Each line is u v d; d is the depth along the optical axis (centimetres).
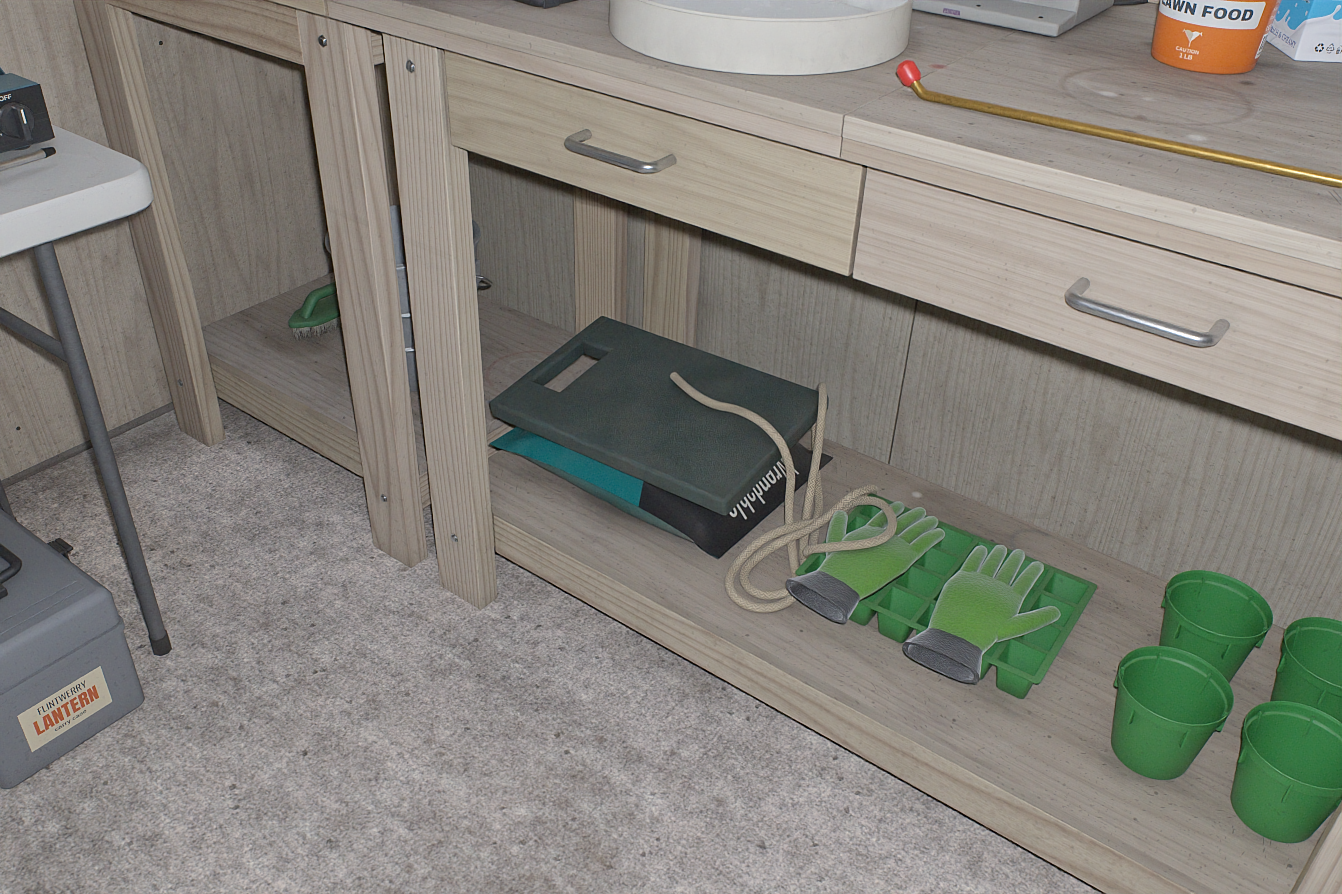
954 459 177.7
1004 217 96.1
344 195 150.6
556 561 164.5
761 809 147.0
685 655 155.7
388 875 137.5
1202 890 119.5
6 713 140.7
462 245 143.3
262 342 205.1
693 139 112.2
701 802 147.6
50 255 131.2
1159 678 133.9
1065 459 165.9
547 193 206.3
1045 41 116.2
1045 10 119.1
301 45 142.7
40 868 136.8
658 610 154.9
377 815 144.5
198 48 195.9
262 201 217.5
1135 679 133.7
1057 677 142.9
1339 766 123.4
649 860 140.3
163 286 192.4
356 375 168.0
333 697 160.4
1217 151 86.6
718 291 191.9
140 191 128.0
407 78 133.4
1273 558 153.3
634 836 143.1
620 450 158.2
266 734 154.6
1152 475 158.7
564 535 162.9
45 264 131.4
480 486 164.3
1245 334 88.4
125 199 126.7
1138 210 84.2
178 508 194.2
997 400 168.5
